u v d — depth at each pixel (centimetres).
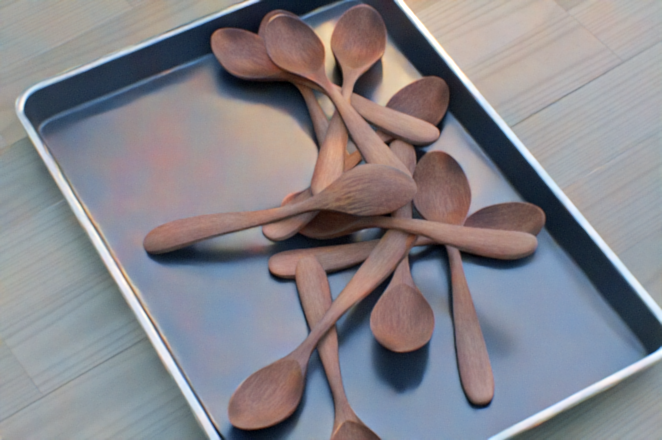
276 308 113.8
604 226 118.1
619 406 108.9
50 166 117.7
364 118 122.1
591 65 127.8
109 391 109.8
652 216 118.7
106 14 131.4
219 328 112.8
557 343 111.9
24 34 130.0
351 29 127.7
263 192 120.1
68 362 111.2
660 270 115.7
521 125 124.0
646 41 129.3
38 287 115.0
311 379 110.2
